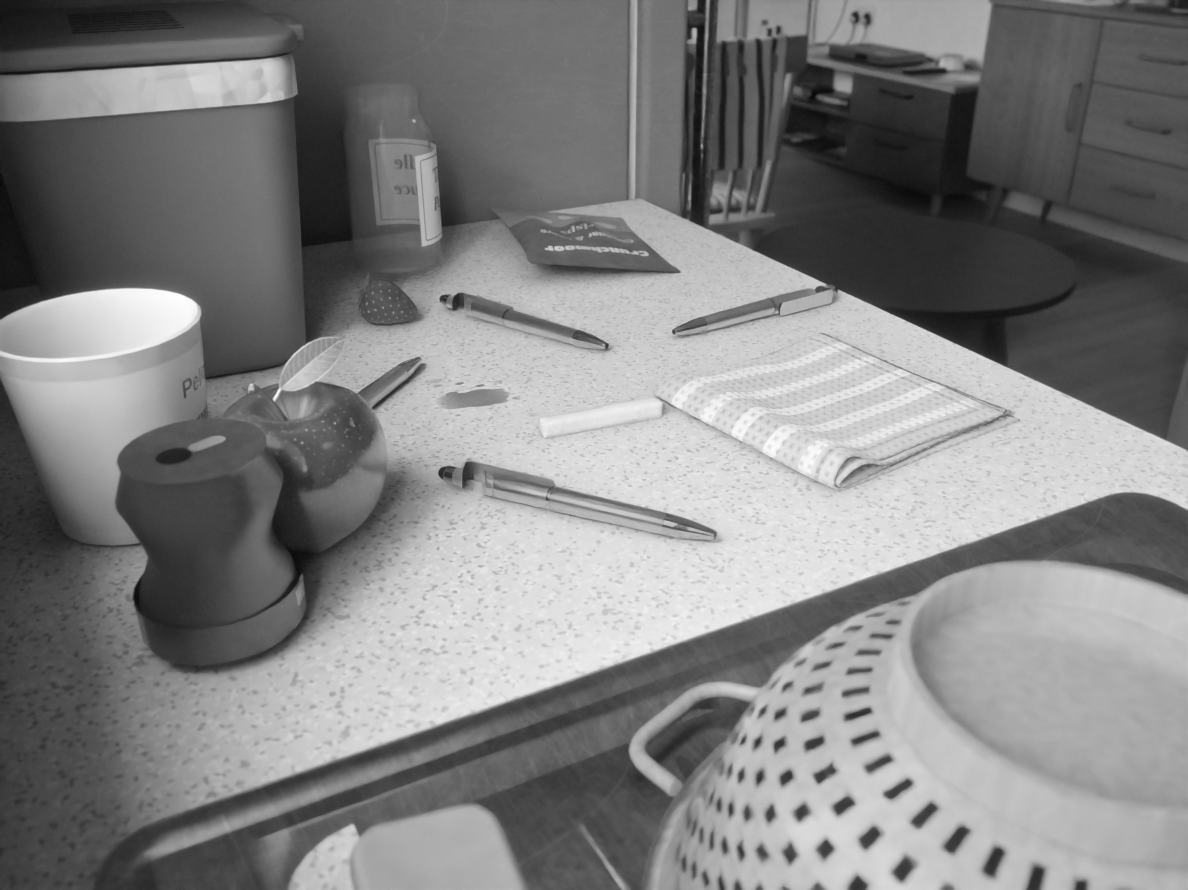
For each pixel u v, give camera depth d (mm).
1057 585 325
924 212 4367
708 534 517
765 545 520
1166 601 312
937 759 266
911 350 733
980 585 323
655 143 1087
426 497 562
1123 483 572
